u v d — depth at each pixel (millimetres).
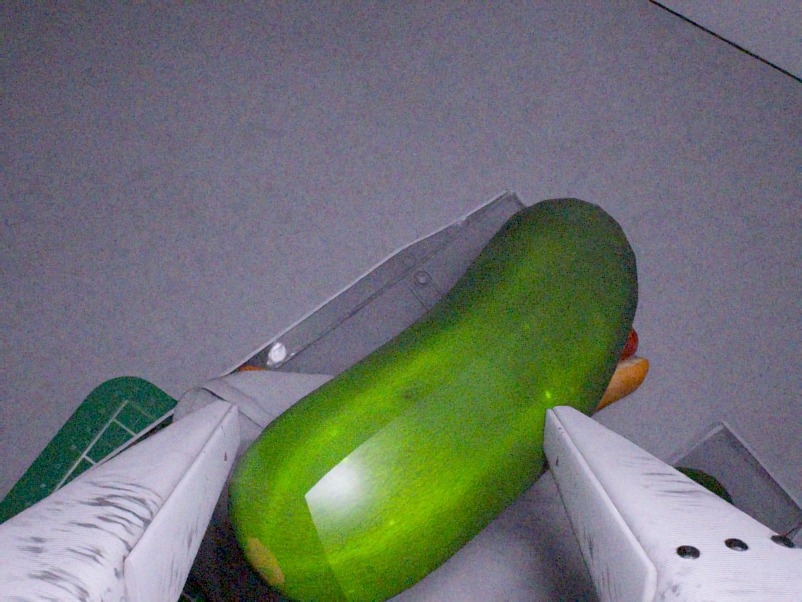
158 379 405
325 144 455
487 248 180
